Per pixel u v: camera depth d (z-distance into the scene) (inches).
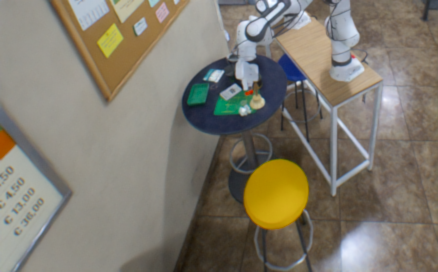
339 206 83.75
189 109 67.04
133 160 55.67
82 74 44.25
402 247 75.10
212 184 90.01
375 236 77.29
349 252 74.58
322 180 89.94
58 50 40.34
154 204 62.27
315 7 175.78
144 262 58.79
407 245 75.42
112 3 49.84
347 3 61.91
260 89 71.46
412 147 98.21
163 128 65.83
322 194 86.52
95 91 46.70
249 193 59.65
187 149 76.93
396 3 176.62
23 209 35.32
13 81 34.56
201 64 85.72
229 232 79.15
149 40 60.19
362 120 107.68
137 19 56.45
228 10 176.13
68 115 41.83
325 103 108.34
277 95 69.69
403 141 100.05
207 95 70.40
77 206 43.23
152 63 61.86
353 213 82.03
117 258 51.32
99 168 47.42
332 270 71.68
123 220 52.87
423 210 82.09
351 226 79.39
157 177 63.42
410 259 72.99
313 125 106.56
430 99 114.80
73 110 42.65
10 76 34.24
